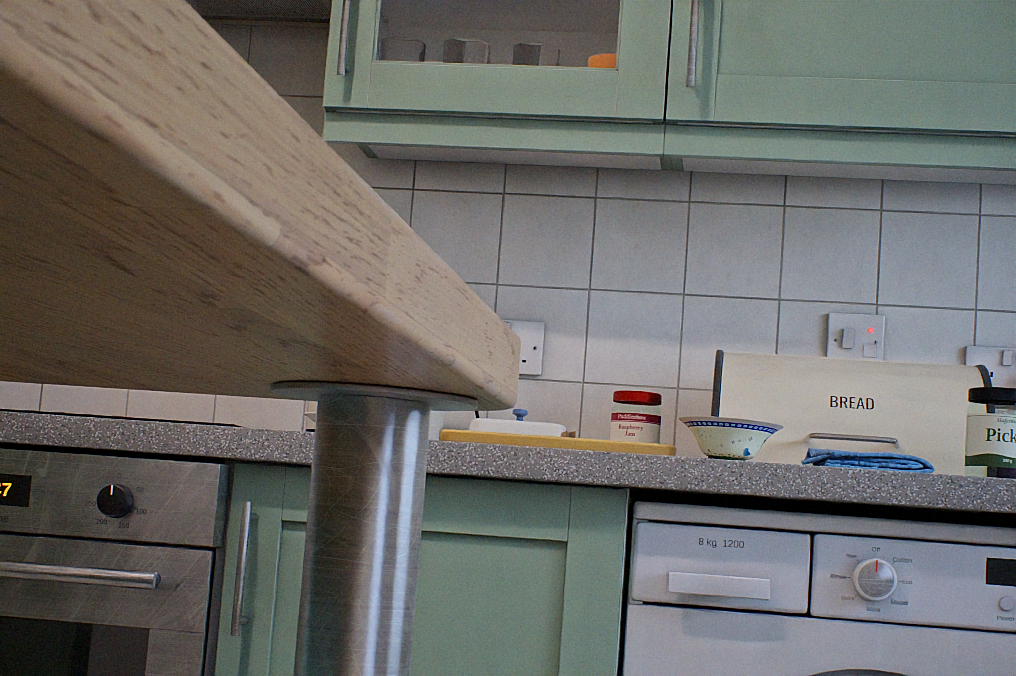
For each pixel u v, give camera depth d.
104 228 0.416
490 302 2.635
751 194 2.600
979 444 1.969
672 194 2.617
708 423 1.995
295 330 0.608
